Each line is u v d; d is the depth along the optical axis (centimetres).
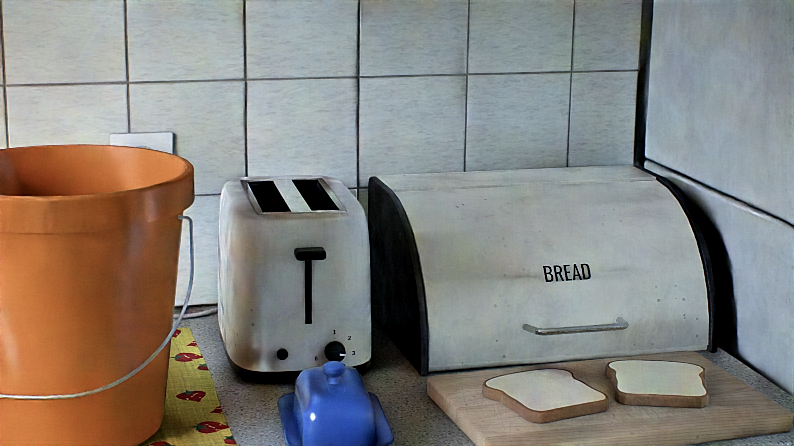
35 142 180.0
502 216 174.3
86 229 131.3
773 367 169.7
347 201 168.5
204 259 189.4
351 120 190.1
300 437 145.1
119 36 179.6
